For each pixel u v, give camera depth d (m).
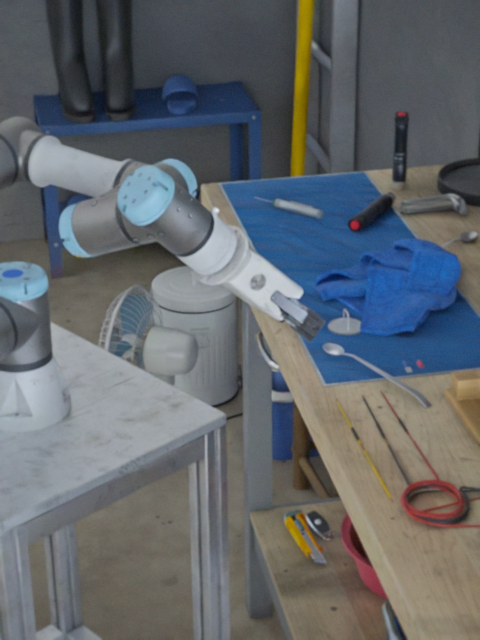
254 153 4.023
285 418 3.122
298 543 2.461
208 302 3.264
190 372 3.341
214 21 4.144
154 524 2.956
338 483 1.580
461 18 2.813
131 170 1.650
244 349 2.439
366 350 1.814
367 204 2.268
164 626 2.656
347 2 3.501
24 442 1.882
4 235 4.307
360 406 1.688
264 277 1.592
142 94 4.130
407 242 2.022
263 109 4.293
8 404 1.901
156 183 1.492
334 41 3.538
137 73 4.167
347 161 3.688
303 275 2.024
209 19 4.138
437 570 1.395
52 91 4.141
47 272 4.111
